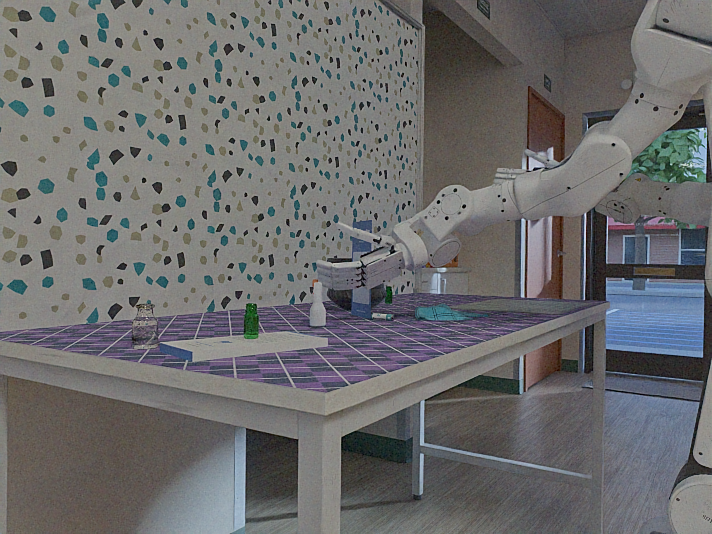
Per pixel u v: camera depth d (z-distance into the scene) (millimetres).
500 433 3178
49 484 1301
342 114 1862
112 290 1175
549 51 4636
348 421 624
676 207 1241
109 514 1428
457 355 848
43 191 1054
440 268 3848
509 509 2207
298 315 1340
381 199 2078
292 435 607
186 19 1324
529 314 1432
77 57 1105
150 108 1246
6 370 906
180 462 1609
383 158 2086
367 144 1993
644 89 922
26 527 1260
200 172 1366
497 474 2568
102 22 1147
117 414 1443
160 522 1555
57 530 1318
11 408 1231
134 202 1216
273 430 620
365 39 1972
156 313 1267
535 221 4381
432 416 3508
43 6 1048
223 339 841
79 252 1114
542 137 4505
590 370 4951
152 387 724
